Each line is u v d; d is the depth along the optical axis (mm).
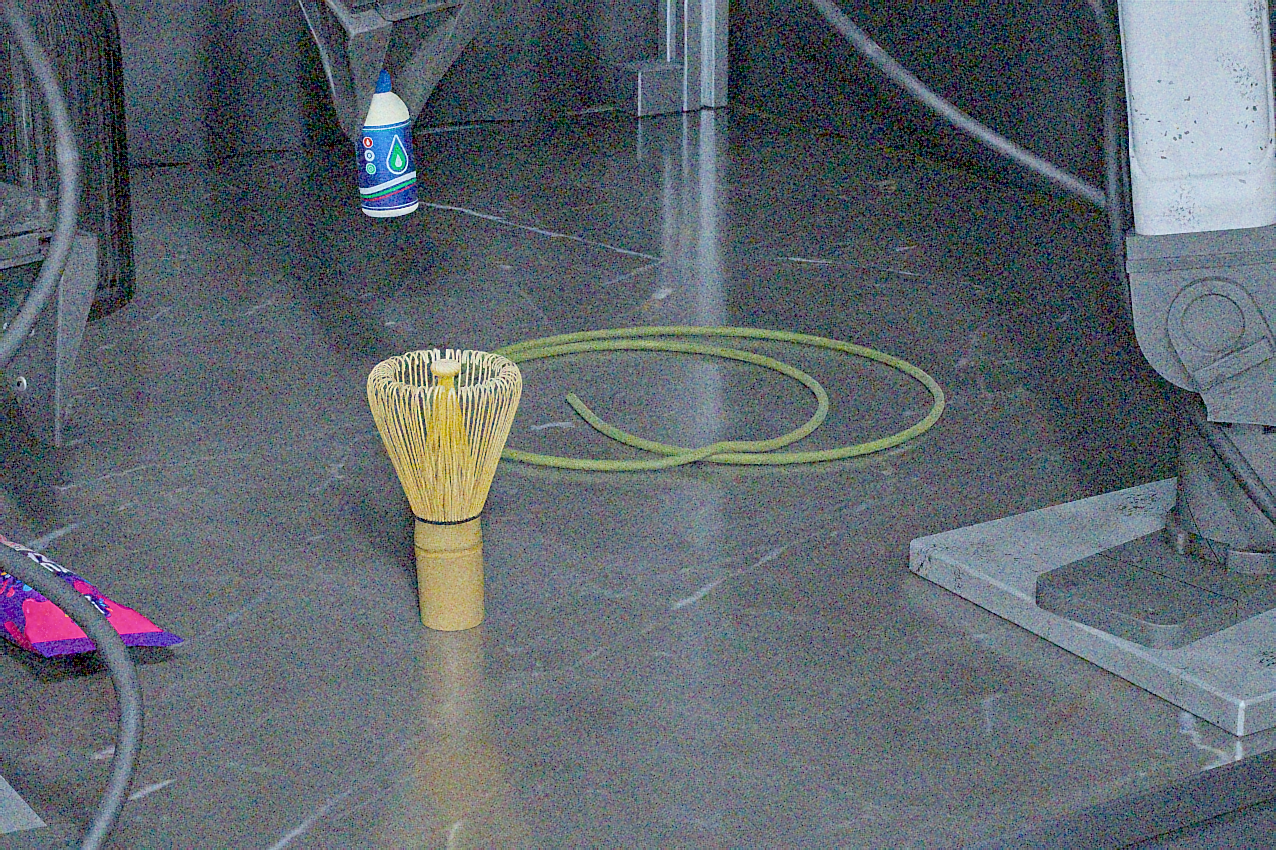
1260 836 1010
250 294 1576
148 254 1664
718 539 1192
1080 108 1771
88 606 774
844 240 1691
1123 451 1303
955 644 1079
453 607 1090
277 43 1920
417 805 944
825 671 1054
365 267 1633
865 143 2749
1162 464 1285
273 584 1142
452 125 2319
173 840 919
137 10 1870
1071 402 1377
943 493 1247
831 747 988
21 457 1300
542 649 1075
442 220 1744
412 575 1152
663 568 1159
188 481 1267
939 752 984
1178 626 1033
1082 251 1664
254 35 1917
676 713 1017
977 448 1308
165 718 1014
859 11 1940
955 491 1250
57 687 1041
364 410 1368
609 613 1111
